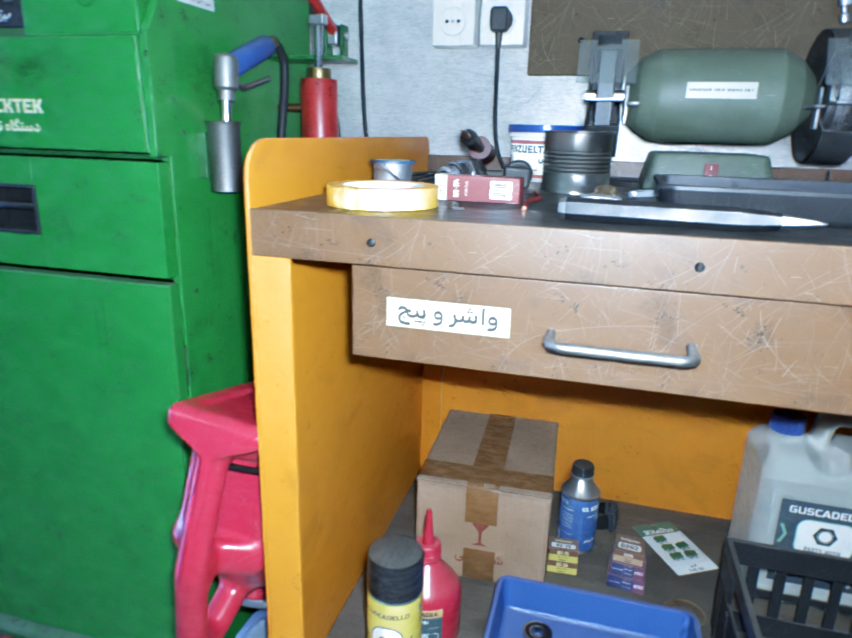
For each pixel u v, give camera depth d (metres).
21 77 0.789
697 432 1.120
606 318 0.516
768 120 0.821
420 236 0.525
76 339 0.881
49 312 0.881
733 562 0.798
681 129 0.860
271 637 0.695
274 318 0.586
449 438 1.076
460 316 0.549
